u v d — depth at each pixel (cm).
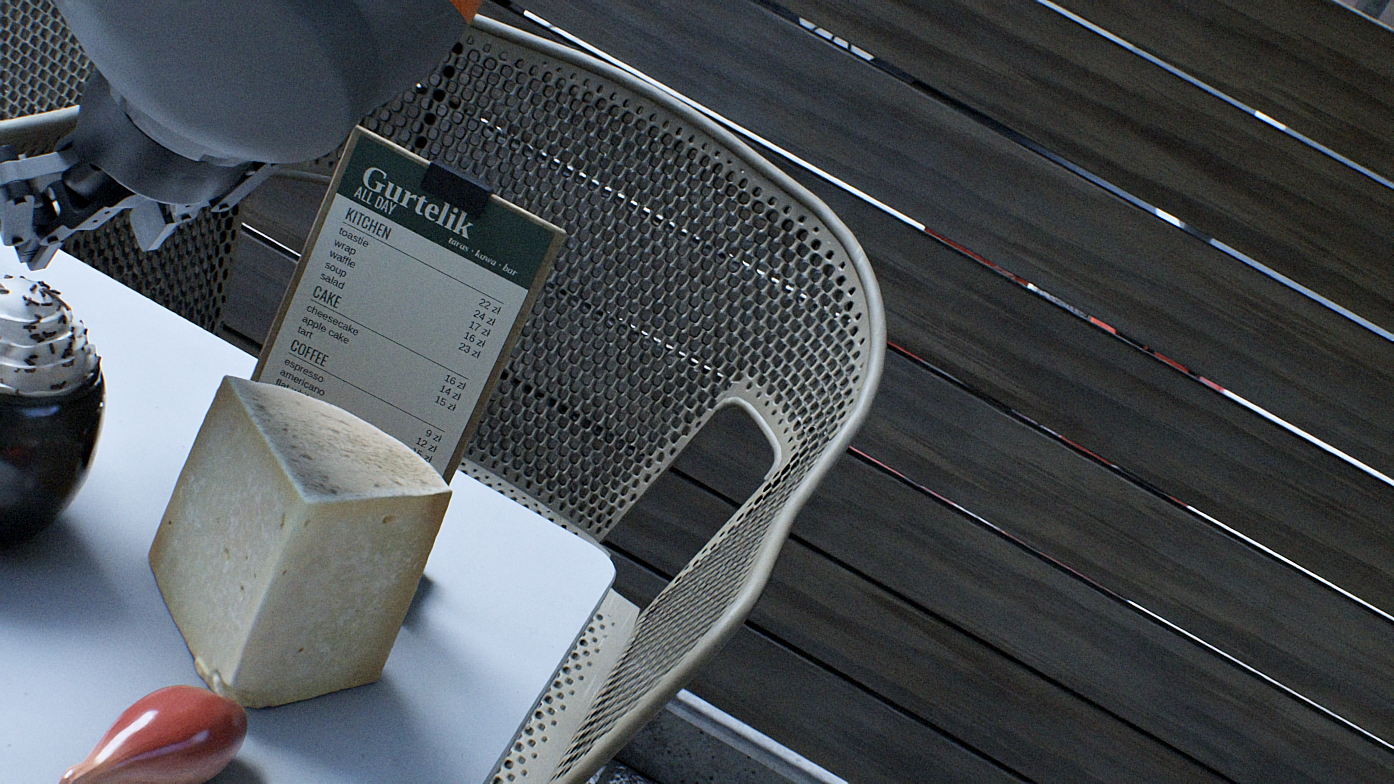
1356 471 157.0
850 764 183.0
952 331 162.7
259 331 183.7
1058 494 165.5
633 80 140.1
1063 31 150.1
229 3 47.6
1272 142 148.6
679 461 175.5
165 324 93.2
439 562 84.9
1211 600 165.2
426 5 52.4
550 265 75.0
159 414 85.1
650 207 141.8
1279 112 147.5
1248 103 147.9
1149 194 153.1
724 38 158.4
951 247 161.0
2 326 65.6
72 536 73.6
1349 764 167.4
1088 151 153.2
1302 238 150.8
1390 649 162.0
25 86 151.0
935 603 173.3
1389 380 153.1
